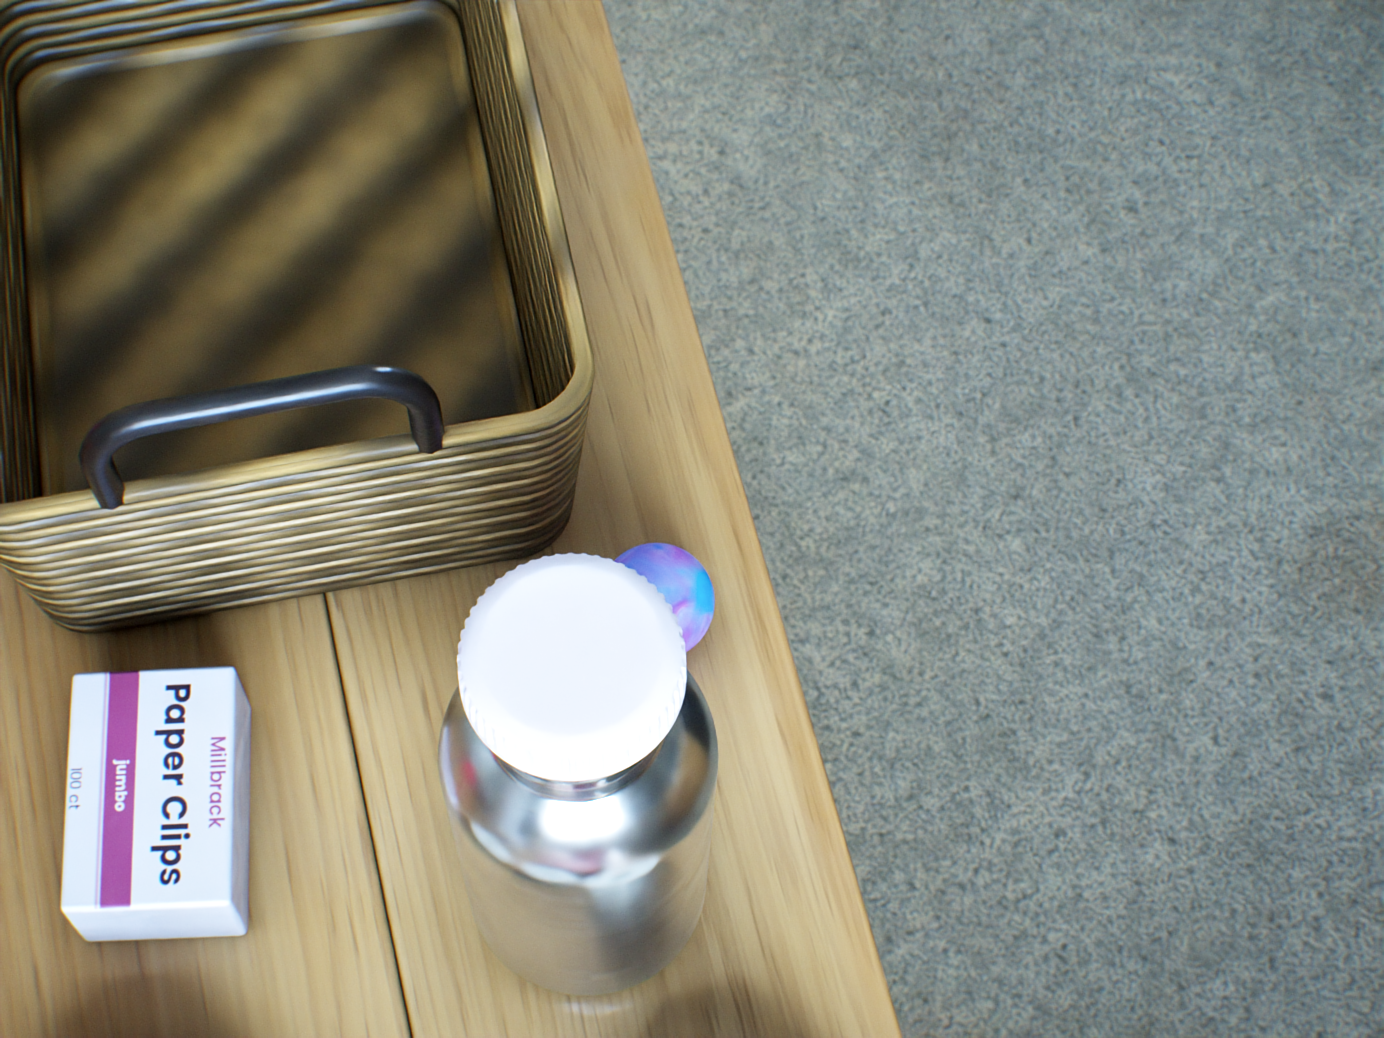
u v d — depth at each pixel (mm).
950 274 1662
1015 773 1477
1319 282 1669
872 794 1468
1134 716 1499
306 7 788
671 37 1761
